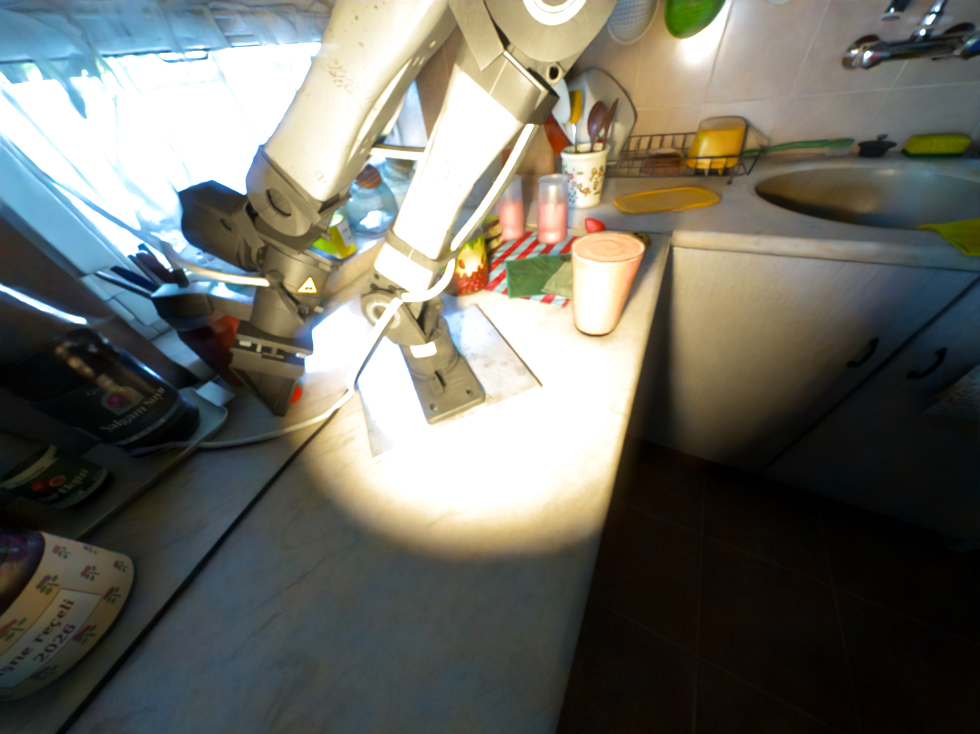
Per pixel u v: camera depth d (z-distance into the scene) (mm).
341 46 181
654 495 1120
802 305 643
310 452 360
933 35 644
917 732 688
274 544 291
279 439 380
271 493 329
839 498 936
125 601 266
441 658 219
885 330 606
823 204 851
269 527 303
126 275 338
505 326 482
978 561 878
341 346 500
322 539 288
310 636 238
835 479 896
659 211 708
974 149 744
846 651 790
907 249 499
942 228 512
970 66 675
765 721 728
